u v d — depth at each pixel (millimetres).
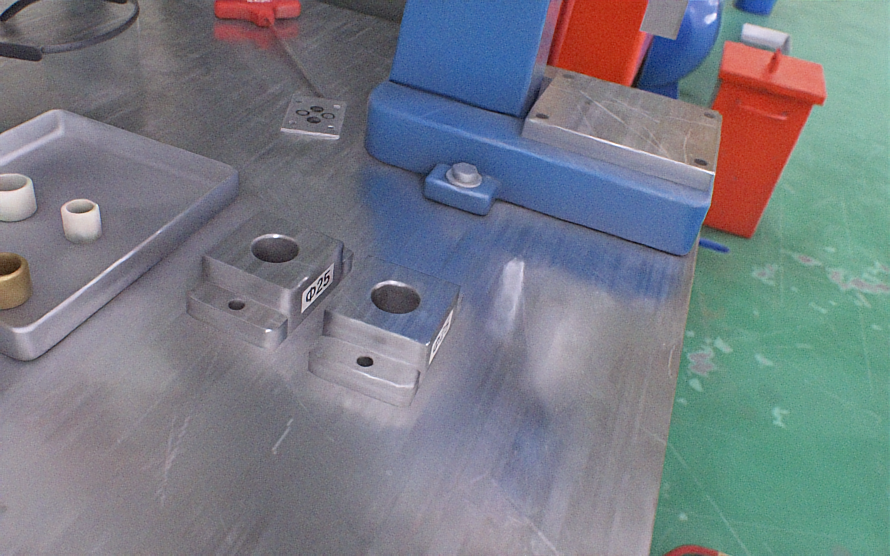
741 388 1700
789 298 2017
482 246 512
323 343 394
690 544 1347
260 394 379
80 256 438
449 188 537
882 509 1476
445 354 421
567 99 580
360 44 777
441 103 578
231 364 392
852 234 2352
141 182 509
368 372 382
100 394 364
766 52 2181
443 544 325
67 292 412
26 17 712
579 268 507
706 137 560
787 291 2043
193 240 472
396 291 420
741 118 2069
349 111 648
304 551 314
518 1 527
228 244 423
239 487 334
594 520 346
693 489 1448
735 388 1698
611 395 414
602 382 421
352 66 728
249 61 703
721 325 1878
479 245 513
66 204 442
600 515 349
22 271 392
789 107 2011
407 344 383
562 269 504
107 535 307
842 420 1663
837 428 1641
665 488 1440
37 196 479
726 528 1386
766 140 2075
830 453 1577
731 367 1754
